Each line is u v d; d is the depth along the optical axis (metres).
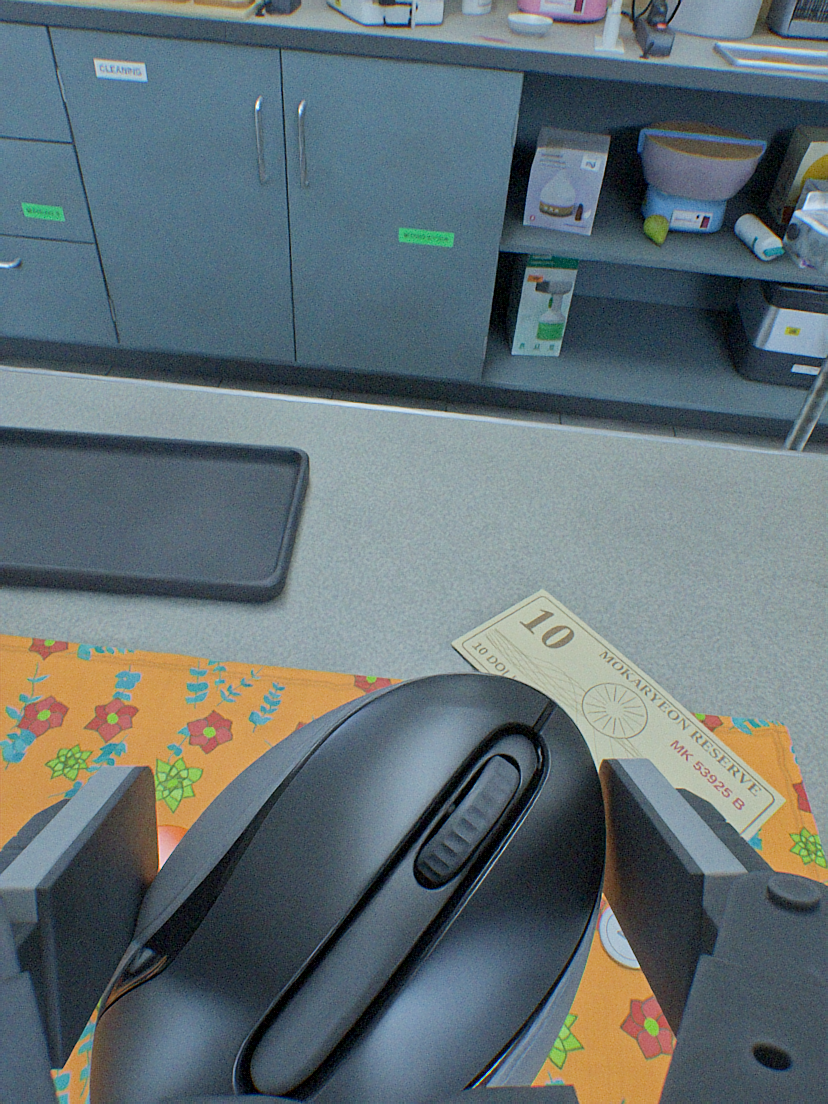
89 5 1.539
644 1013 0.272
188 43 1.565
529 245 1.841
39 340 2.185
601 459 0.510
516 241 1.853
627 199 2.120
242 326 2.008
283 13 1.595
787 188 2.024
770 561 0.450
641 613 0.413
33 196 1.814
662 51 1.547
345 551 0.432
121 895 0.104
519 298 2.093
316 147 1.684
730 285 2.439
